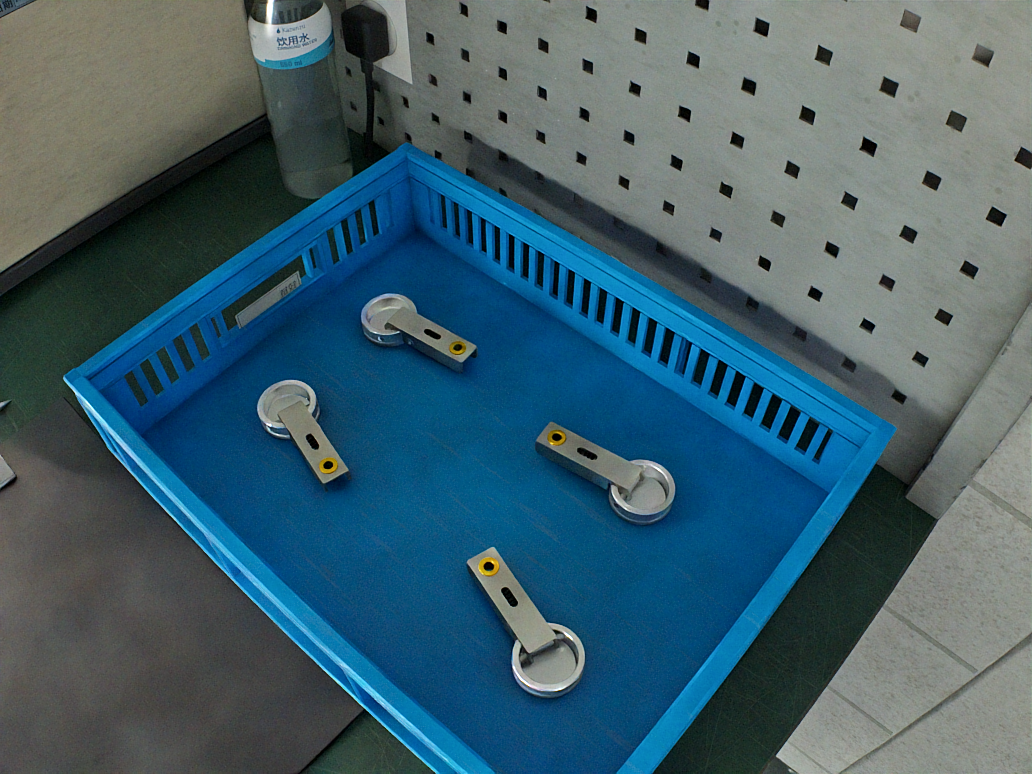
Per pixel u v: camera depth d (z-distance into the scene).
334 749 0.443
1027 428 0.493
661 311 0.538
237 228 0.698
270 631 0.481
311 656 0.461
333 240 0.689
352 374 0.587
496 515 0.522
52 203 0.626
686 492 0.534
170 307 0.521
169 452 0.544
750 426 0.548
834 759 0.955
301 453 0.535
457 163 0.699
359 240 0.630
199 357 0.560
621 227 0.659
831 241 0.480
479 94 0.623
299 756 0.436
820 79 0.419
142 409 0.542
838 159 0.442
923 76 0.377
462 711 0.446
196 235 0.693
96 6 0.559
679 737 0.437
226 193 0.727
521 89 0.588
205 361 0.568
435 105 0.670
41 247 0.642
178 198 0.723
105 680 0.456
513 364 0.595
